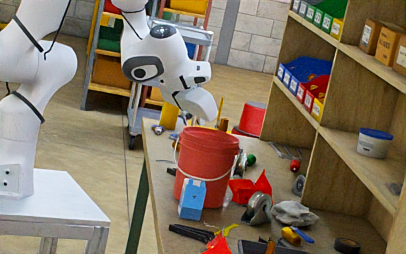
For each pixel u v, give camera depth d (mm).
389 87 3146
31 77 2539
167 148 3609
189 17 12333
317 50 4007
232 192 3101
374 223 3154
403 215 2302
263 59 12516
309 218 2977
